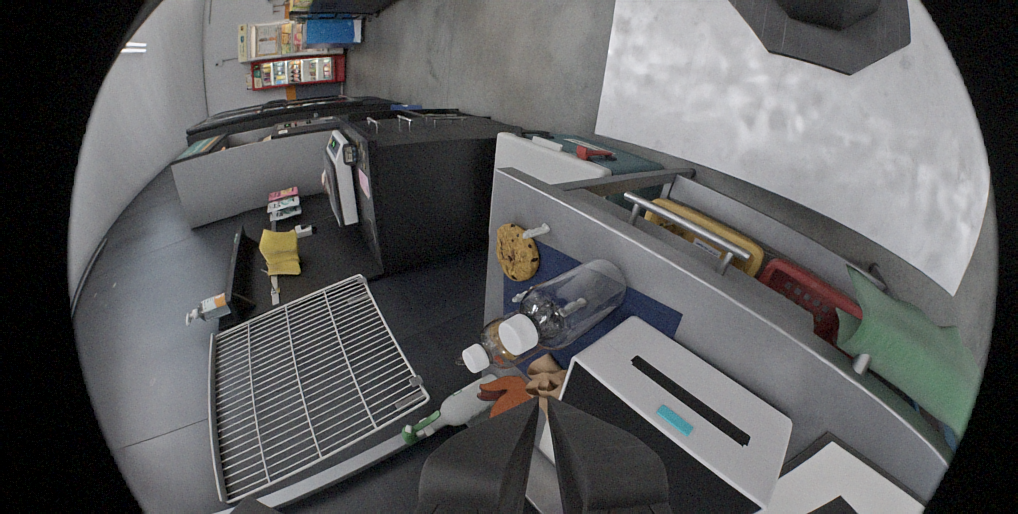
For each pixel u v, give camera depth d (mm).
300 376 608
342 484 433
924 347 107
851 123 161
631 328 268
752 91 223
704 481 154
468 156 1003
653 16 265
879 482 103
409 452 531
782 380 187
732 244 274
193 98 2470
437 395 666
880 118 137
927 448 69
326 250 1047
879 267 505
